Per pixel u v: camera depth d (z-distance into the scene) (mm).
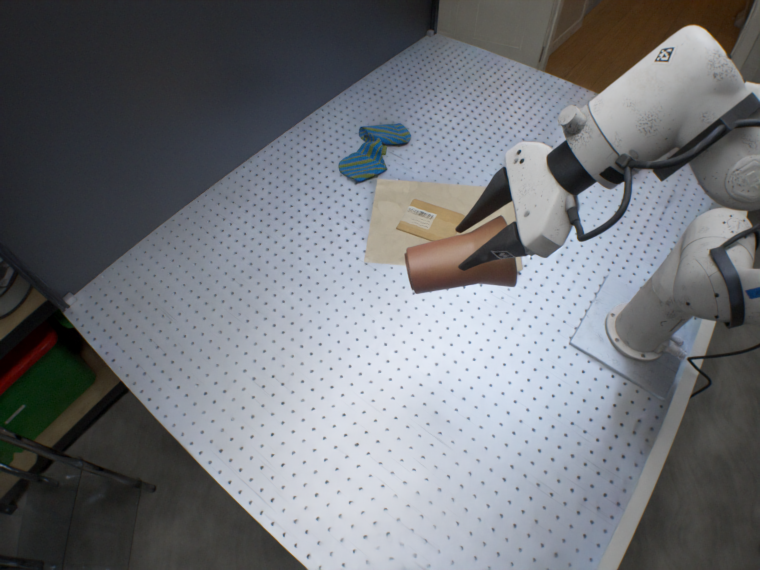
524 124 1157
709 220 555
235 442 711
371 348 801
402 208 991
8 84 574
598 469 674
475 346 799
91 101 703
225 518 1267
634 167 321
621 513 635
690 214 973
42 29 571
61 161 715
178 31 762
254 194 1029
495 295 859
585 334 796
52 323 1459
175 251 937
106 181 811
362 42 1202
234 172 1072
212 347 808
